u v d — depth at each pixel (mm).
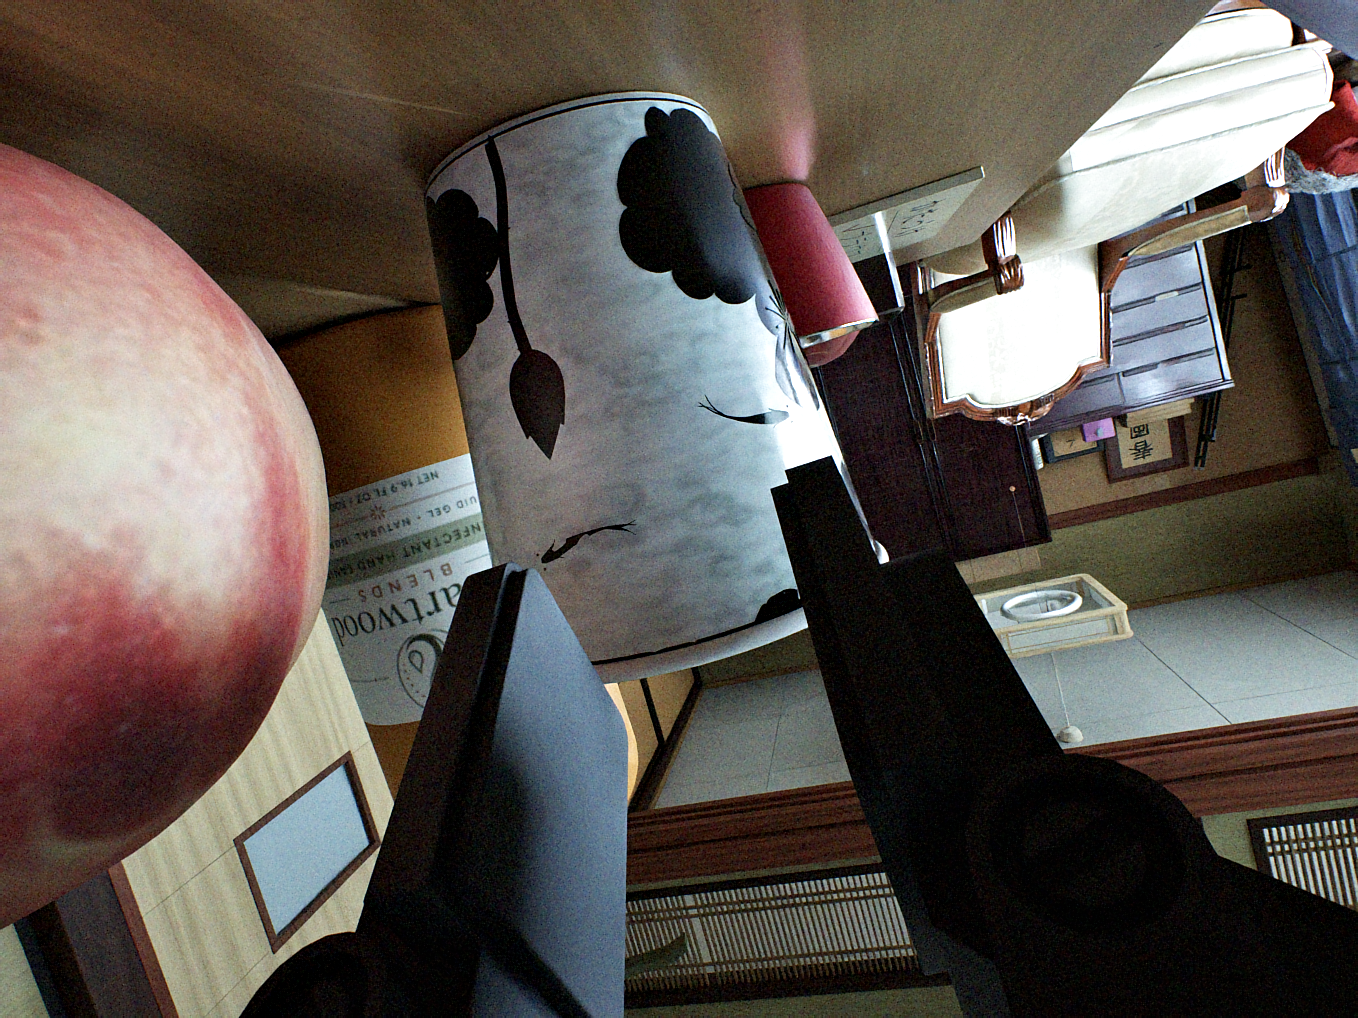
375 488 210
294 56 87
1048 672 3748
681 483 114
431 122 111
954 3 121
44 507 57
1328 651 3214
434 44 92
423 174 129
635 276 115
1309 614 3577
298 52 86
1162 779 1702
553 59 103
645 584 115
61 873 66
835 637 59
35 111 83
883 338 3731
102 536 60
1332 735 1610
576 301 115
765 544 116
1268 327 3861
